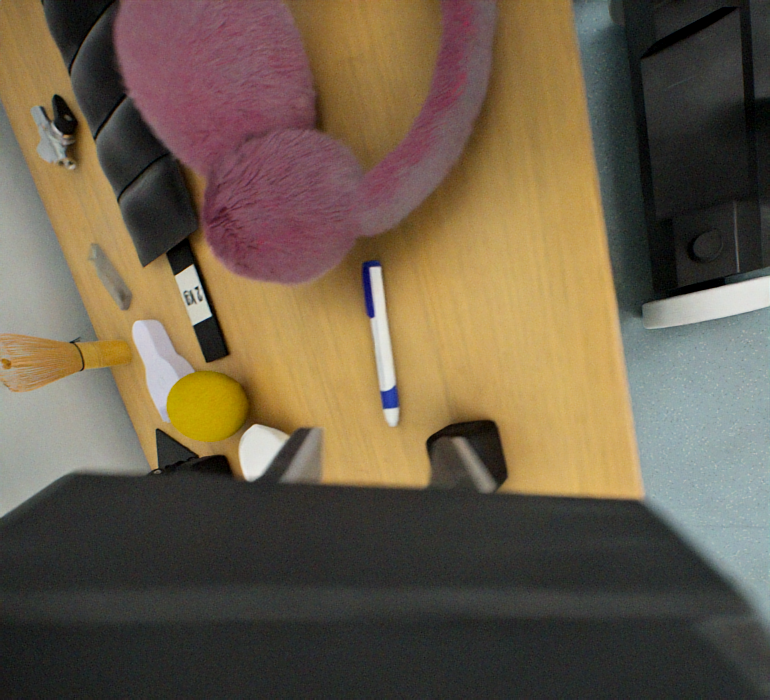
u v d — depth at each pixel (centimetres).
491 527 5.6
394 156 22.4
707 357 83.0
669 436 90.7
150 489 5.3
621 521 6.2
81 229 46.8
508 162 23.3
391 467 34.6
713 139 58.9
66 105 40.3
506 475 28.3
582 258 23.0
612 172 81.5
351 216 24.5
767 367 78.8
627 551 5.5
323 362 34.8
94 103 35.8
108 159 36.4
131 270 44.4
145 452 55.4
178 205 35.2
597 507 6.5
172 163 34.6
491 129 23.3
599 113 79.7
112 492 5.1
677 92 59.3
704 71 57.3
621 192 81.7
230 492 5.5
